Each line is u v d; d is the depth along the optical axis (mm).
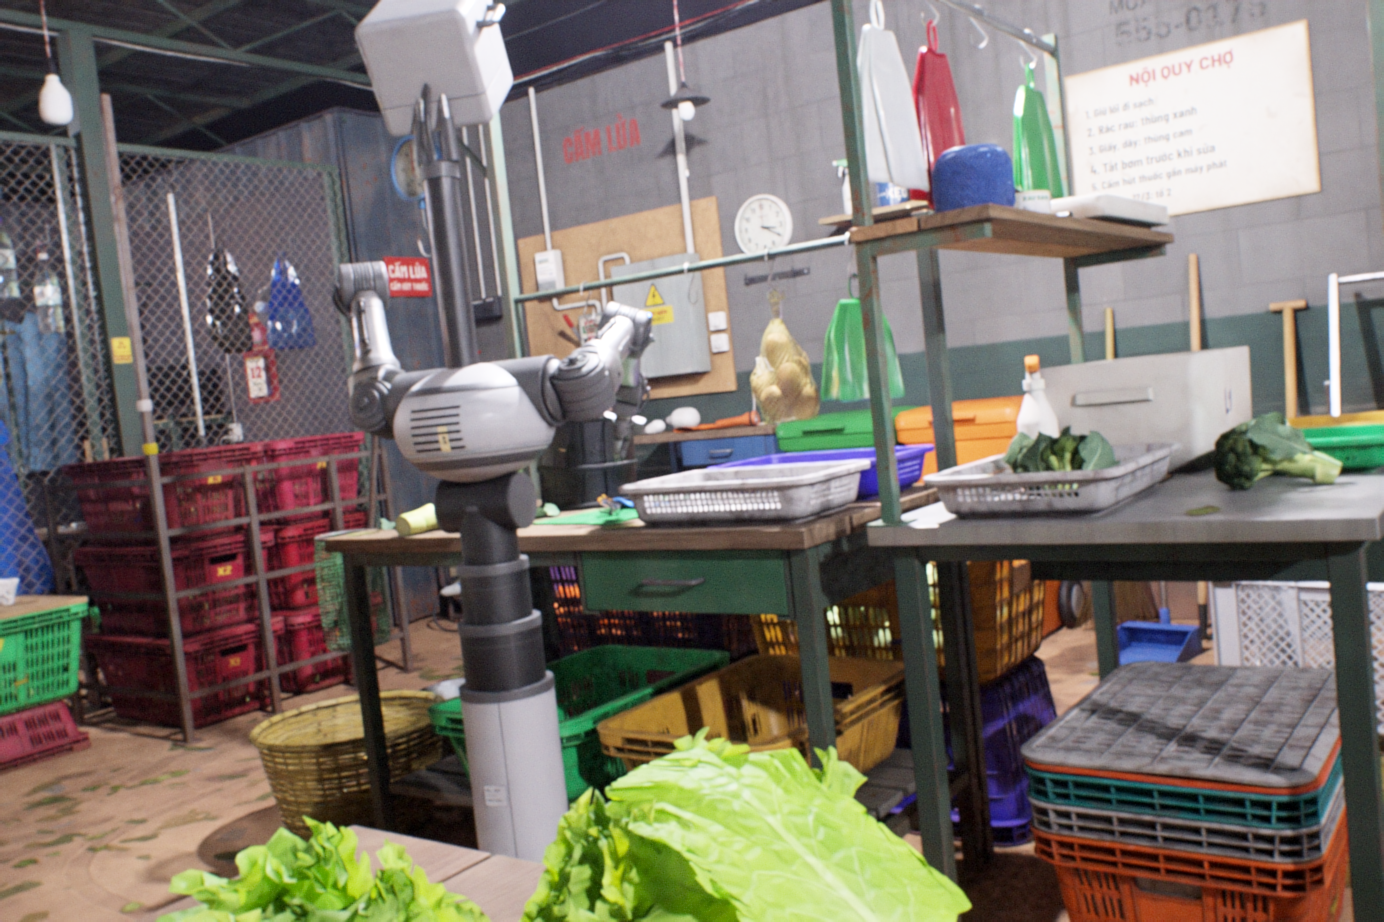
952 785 2367
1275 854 1646
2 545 4749
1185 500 1785
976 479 1771
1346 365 4042
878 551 2243
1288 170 4069
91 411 4885
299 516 4751
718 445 5032
